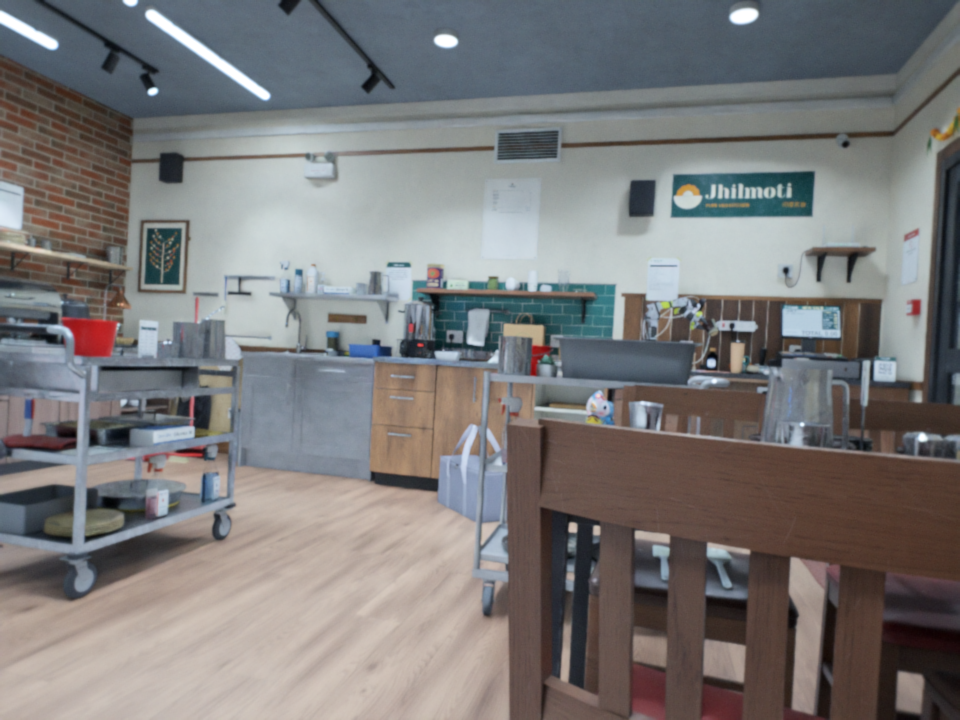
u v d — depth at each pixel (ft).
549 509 1.955
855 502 1.451
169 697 5.359
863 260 13.413
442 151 15.875
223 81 15.452
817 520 1.479
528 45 12.884
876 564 1.434
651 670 3.193
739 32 11.961
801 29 11.742
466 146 15.735
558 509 1.842
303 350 16.818
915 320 11.666
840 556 1.461
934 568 1.398
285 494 12.997
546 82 14.547
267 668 5.930
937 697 3.222
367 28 12.552
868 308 13.374
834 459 1.468
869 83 13.380
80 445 7.121
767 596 1.563
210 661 6.003
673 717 1.726
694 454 1.612
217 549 9.287
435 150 15.924
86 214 17.040
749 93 14.009
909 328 11.915
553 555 3.247
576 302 14.992
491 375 7.516
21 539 7.346
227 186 17.546
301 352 16.714
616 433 1.731
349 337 16.546
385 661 6.186
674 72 13.718
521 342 7.575
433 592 8.056
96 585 7.695
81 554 7.122
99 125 17.284
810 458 1.487
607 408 4.856
